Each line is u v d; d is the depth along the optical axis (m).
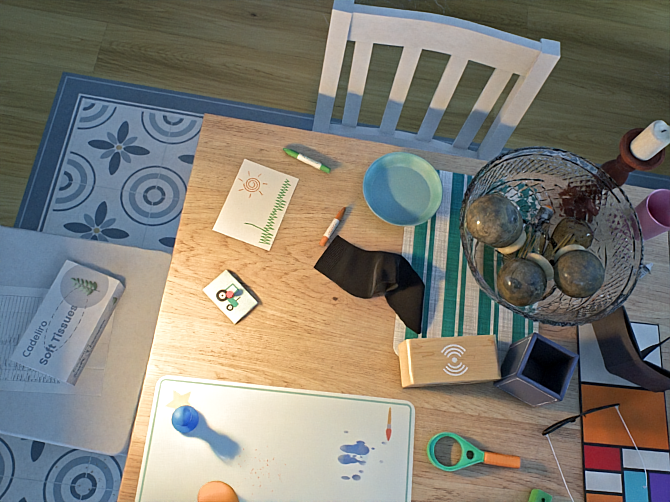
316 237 1.166
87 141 1.978
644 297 1.206
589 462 1.089
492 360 1.054
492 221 0.998
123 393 1.319
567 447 1.097
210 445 1.028
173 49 2.121
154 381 1.051
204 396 1.051
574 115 2.226
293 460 1.035
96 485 1.670
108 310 1.334
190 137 2.024
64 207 1.901
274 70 2.141
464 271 1.177
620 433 1.112
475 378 1.042
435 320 1.140
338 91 2.144
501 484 1.064
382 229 1.187
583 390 1.129
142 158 1.981
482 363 1.051
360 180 1.214
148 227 1.912
